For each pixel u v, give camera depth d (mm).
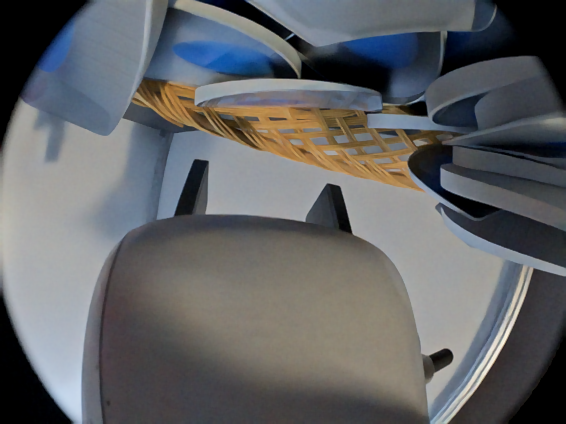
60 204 257
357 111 166
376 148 244
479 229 66
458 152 70
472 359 167
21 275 172
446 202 89
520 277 137
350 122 175
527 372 404
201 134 399
